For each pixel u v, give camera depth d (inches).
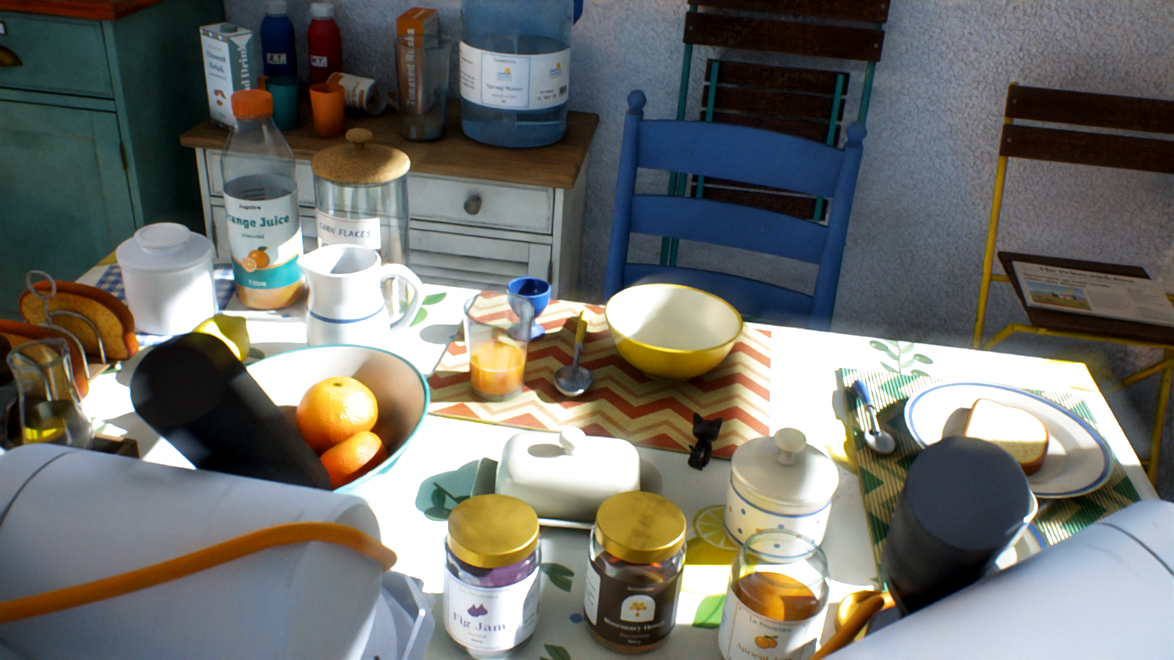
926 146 91.58
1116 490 39.50
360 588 12.67
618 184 63.73
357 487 32.59
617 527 29.56
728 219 63.29
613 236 64.86
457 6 91.15
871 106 90.51
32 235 86.41
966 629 11.14
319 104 81.99
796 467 34.34
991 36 86.30
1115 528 11.69
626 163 63.00
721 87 88.64
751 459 34.77
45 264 87.67
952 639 11.10
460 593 29.20
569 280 92.61
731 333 44.36
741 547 35.16
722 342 44.97
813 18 87.57
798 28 86.13
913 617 11.82
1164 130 83.24
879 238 96.38
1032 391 45.52
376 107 88.85
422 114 90.08
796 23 86.03
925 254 96.54
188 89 88.84
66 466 12.37
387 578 19.47
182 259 44.09
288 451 14.15
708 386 44.14
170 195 88.00
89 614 11.42
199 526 11.52
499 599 29.03
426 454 38.94
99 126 80.54
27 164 83.13
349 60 94.94
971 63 87.55
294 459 14.35
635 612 29.82
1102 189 91.29
